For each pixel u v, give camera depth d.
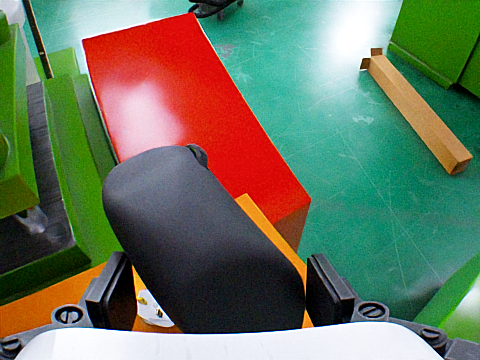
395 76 2.076
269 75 1.992
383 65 2.150
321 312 0.110
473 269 0.811
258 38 2.298
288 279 0.124
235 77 1.906
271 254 0.118
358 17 2.911
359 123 1.821
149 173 0.124
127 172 0.124
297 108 1.812
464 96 2.257
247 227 0.121
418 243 1.278
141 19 2.179
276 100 1.827
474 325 0.594
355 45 2.501
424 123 1.783
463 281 0.793
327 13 2.846
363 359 0.057
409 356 0.058
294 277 0.127
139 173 0.124
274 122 1.688
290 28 2.504
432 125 1.761
